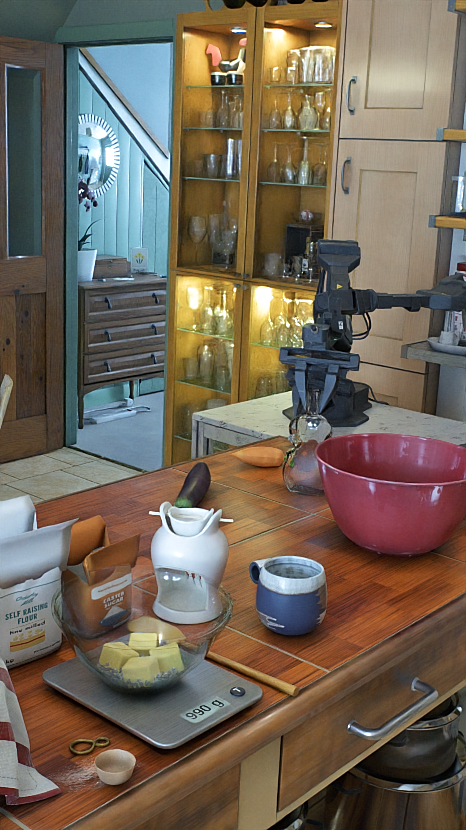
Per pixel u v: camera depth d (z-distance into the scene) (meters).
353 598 1.479
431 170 3.102
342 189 3.299
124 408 6.152
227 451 2.186
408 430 2.480
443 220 2.957
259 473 2.043
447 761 1.914
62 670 1.203
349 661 1.293
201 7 4.178
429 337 3.209
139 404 6.266
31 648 1.246
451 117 3.053
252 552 1.634
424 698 1.412
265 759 1.207
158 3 4.331
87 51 5.619
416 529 1.580
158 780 1.031
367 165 3.250
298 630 1.334
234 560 1.599
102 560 1.299
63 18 4.709
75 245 5.100
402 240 3.217
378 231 3.270
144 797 1.008
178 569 1.350
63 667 1.210
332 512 1.671
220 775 1.140
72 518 1.749
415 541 1.598
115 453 5.231
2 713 0.932
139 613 1.401
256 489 1.944
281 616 1.326
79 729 1.115
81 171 5.734
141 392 6.476
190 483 1.834
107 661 1.181
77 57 4.883
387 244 3.256
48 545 1.233
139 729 1.087
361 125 3.241
